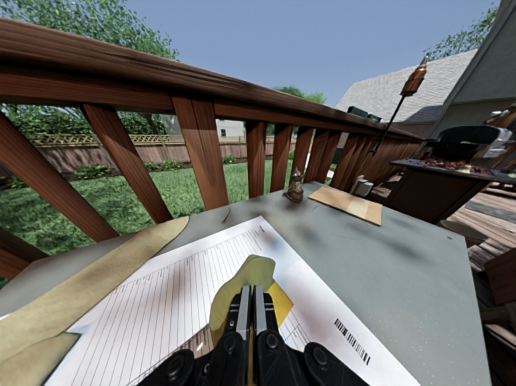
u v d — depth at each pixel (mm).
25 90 148
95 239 266
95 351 110
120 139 222
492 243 1053
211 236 244
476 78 3198
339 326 130
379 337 123
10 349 105
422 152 2891
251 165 454
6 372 93
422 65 652
